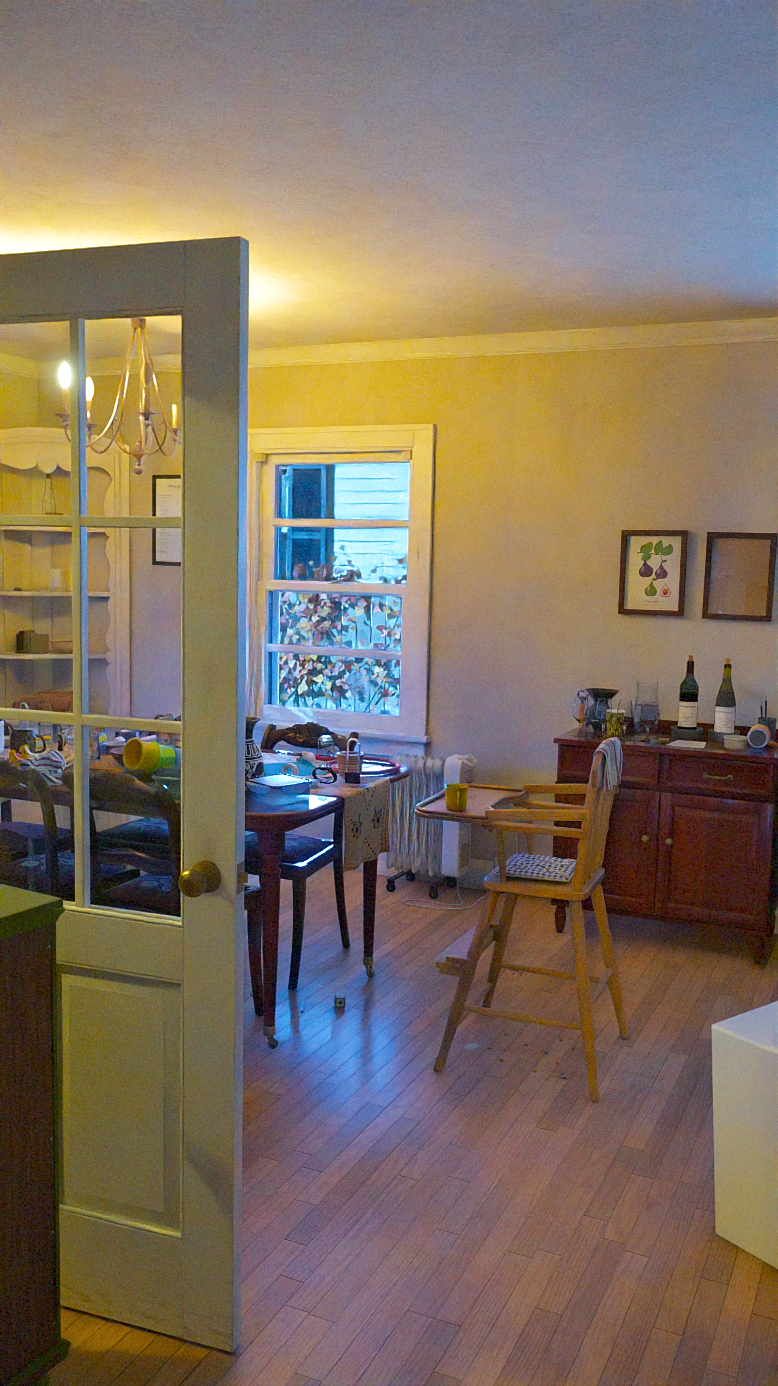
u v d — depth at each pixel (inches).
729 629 186.03
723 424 183.32
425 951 174.61
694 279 153.42
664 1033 146.42
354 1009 151.83
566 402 193.37
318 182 116.71
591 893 139.92
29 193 122.57
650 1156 116.18
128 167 113.44
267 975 137.18
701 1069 136.31
